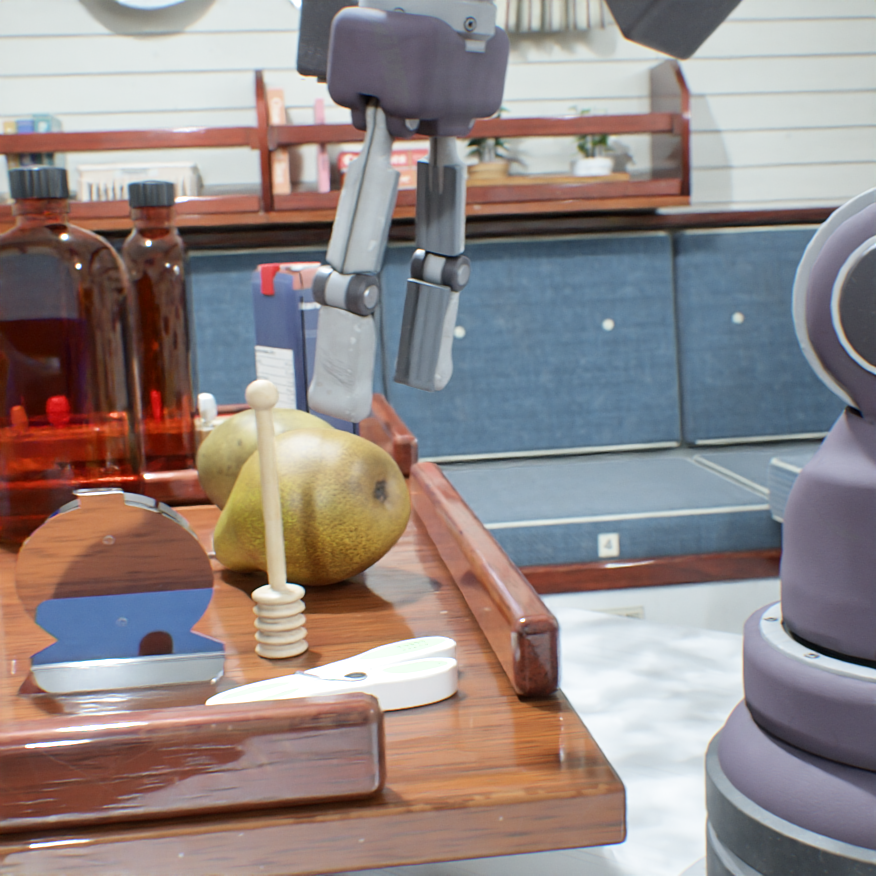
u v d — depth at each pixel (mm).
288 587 486
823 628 351
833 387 349
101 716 347
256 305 913
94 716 347
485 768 371
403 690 420
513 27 2358
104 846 340
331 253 354
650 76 2491
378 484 565
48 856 338
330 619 529
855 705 332
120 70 2375
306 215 2262
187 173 2276
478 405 2450
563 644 834
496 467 2526
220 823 344
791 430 2528
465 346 2444
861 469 340
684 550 1998
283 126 2242
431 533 645
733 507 2006
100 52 2365
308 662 475
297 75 2417
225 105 2408
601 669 782
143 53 2375
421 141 2468
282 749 344
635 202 2334
